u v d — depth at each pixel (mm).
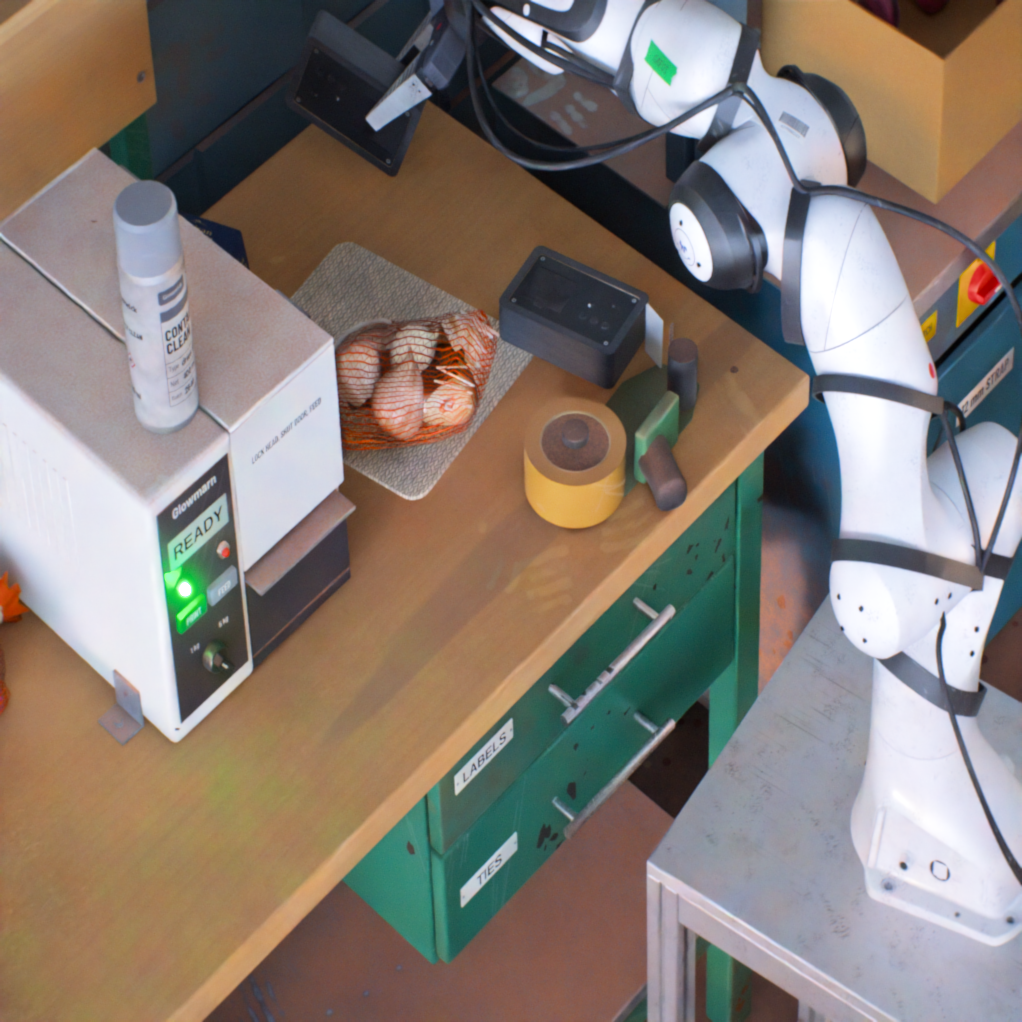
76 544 3094
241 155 3918
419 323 3385
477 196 3645
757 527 3560
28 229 3201
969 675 3123
